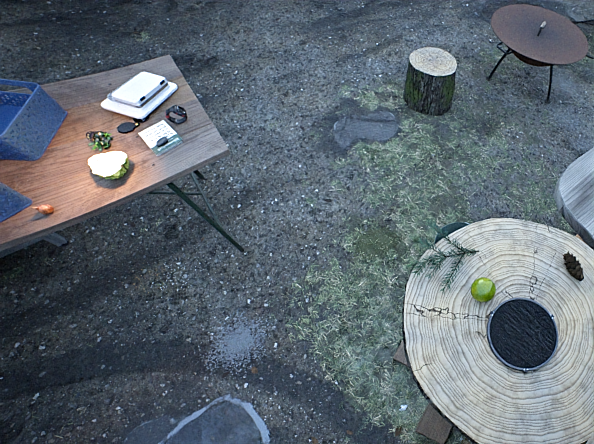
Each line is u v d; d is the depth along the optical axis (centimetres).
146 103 131.7
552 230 104.1
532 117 277.5
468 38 314.7
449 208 226.7
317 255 199.4
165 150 127.7
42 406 146.4
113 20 261.2
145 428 147.9
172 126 134.0
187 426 150.9
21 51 233.0
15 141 111.9
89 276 173.1
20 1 253.7
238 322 175.6
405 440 163.8
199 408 155.0
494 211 230.9
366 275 198.6
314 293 189.4
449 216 224.1
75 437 143.1
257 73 257.3
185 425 150.9
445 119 261.7
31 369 151.8
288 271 192.5
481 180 240.7
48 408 146.3
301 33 285.9
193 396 156.7
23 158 117.1
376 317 188.7
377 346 182.2
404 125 253.1
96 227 185.3
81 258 176.6
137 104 128.6
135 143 127.9
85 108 131.6
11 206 107.1
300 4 305.1
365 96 261.1
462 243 97.6
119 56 245.3
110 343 160.8
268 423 157.3
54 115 124.3
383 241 209.4
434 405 78.3
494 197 235.9
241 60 261.5
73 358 155.7
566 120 282.6
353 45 287.2
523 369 83.3
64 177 117.1
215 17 281.0
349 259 201.3
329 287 192.2
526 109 280.8
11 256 172.1
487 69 297.1
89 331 161.7
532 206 237.4
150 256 183.0
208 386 159.8
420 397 174.0
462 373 82.1
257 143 227.8
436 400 78.5
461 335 86.2
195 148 130.9
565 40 257.9
